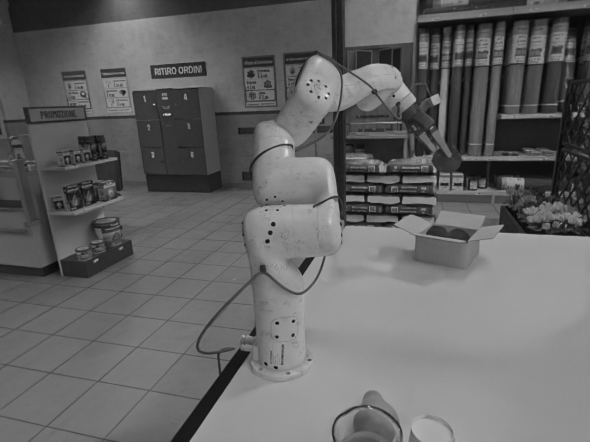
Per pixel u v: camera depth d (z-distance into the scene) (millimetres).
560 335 841
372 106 1125
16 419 1782
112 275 3291
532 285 1065
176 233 4326
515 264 1201
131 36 6323
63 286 3120
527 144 5242
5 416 1801
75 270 3265
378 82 1013
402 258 1279
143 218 4969
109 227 3507
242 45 5899
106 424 1733
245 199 5758
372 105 1121
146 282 3133
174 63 6255
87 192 3295
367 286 1096
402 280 1124
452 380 720
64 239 3315
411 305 986
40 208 3205
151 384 1973
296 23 5609
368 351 812
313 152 6081
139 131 6268
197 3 5896
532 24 4565
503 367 749
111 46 6465
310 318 945
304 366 757
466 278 1121
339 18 1382
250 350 785
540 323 888
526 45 4515
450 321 909
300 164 737
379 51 5386
